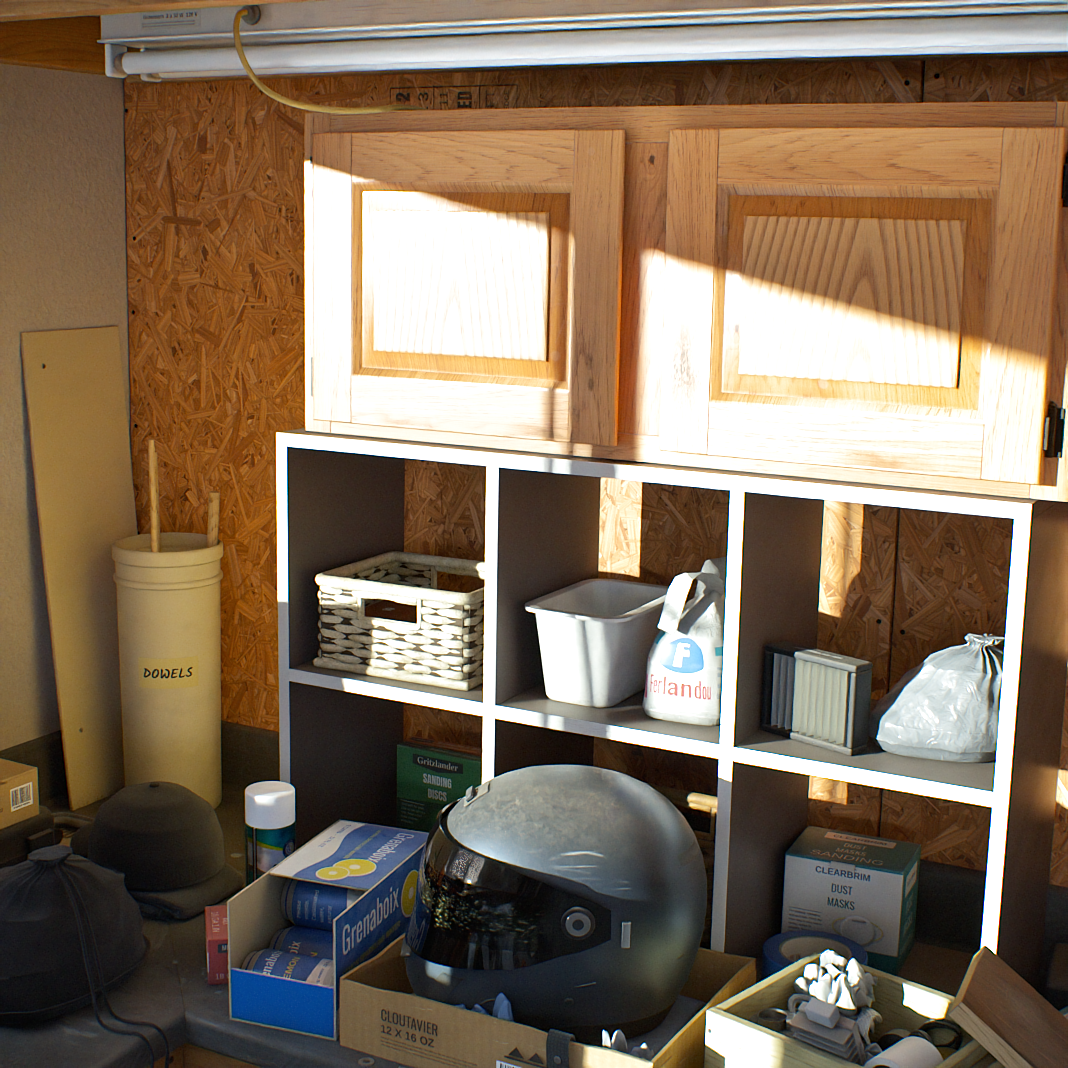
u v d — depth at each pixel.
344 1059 1.736
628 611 2.069
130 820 2.086
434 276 1.888
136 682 2.388
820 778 2.106
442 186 1.868
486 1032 1.672
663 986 1.699
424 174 1.874
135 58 1.949
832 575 2.057
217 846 2.131
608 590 2.081
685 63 2.009
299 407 2.410
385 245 1.914
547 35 1.692
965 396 1.626
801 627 1.958
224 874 2.162
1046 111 1.559
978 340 1.614
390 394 1.941
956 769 1.735
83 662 2.461
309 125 1.962
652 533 2.167
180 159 2.446
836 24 1.548
